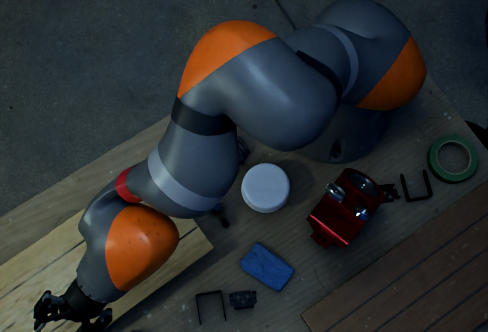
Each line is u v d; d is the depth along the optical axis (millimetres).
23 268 1713
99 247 1348
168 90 2676
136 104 2656
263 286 1767
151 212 1368
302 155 1859
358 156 1848
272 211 1813
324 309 1722
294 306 1758
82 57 2694
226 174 1243
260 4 2785
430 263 1763
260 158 1851
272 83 1124
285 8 2786
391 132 1886
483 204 1808
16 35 2704
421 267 1759
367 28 1466
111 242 1335
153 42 2723
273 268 1770
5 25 2713
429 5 2818
